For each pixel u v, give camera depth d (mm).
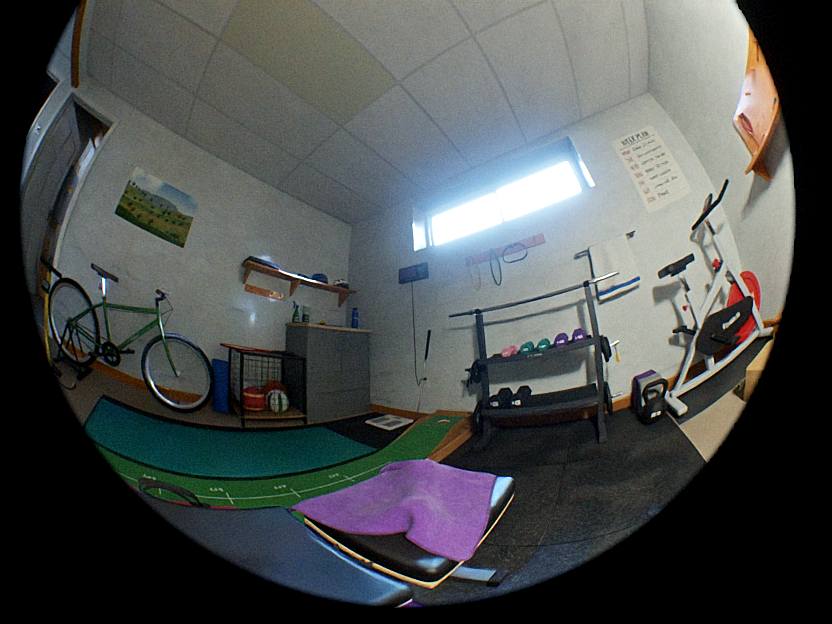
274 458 673
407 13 1088
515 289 1643
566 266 1456
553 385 1154
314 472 642
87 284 507
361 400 1843
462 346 1710
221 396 1103
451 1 1014
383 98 1626
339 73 1417
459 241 2133
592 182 1543
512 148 2092
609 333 1065
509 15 1053
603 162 1492
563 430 840
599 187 1466
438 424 1275
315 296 2446
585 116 1680
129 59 691
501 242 1870
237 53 1121
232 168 2067
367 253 2864
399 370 1949
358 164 2238
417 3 1033
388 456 915
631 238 1183
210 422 792
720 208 635
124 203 998
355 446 1033
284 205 2512
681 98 813
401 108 1713
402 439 1111
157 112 1265
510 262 1697
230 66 1189
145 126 1229
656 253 1012
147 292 1031
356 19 1100
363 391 1911
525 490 416
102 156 787
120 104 928
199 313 1378
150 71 912
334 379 1743
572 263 1434
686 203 902
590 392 819
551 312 1400
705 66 382
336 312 2589
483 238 1991
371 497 213
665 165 1088
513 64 1360
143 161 1208
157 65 908
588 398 732
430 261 2248
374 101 1642
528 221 1782
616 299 1123
